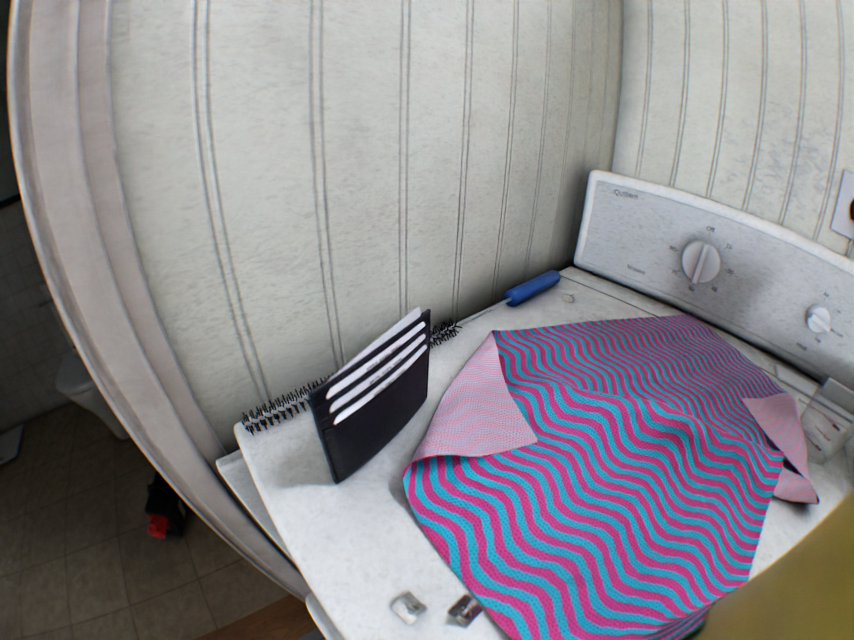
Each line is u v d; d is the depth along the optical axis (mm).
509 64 285
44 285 839
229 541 280
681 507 145
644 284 430
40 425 974
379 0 174
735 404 217
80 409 1161
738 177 379
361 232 264
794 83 212
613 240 448
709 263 321
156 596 564
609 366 281
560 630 99
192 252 179
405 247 304
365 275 286
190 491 229
